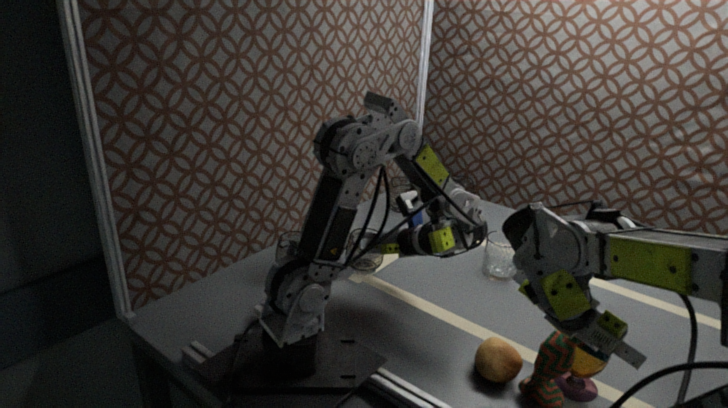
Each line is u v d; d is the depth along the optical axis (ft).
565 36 4.230
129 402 3.818
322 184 2.466
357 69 4.361
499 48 4.619
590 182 4.465
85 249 3.204
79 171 3.034
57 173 2.936
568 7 4.146
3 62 2.565
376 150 2.341
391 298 3.498
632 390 1.676
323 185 2.459
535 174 4.767
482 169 5.105
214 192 3.497
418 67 5.128
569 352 2.409
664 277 1.332
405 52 4.868
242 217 3.776
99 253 3.287
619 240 1.479
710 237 1.408
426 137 5.413
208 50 3.140
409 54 4.932
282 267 2.461
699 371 2.920
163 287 3.377
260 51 3.468
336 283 3.645
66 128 2.904
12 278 2.902
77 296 3.201
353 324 3.213
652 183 4.146
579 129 4.388
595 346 2.083
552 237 1.779
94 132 2.660
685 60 3.745
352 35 4.182
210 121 3.304
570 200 4.628
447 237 2.900
